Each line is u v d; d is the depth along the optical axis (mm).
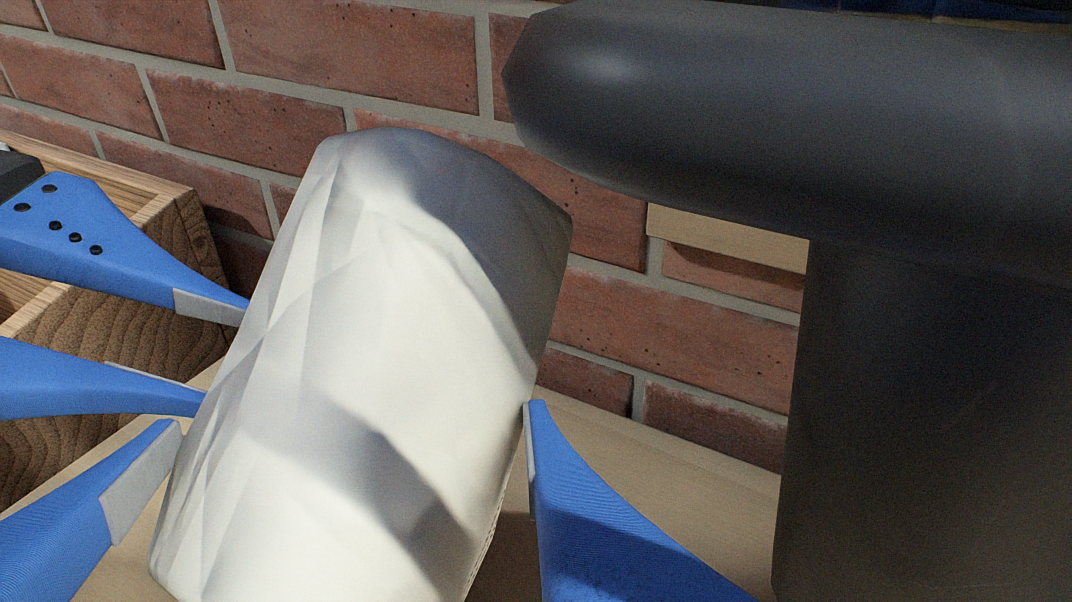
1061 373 76
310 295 132
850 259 92
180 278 218
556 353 502
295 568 118
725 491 422
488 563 385
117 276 216
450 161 135
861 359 96
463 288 134
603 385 494
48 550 105
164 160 622
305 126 506
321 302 130
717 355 429
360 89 462
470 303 135
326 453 122
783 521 138
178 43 527
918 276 82
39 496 428
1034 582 98
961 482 92
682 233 380
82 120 659
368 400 125
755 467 436
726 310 410
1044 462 84
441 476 132
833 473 112
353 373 125
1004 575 99
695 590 90
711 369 437
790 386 414
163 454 138
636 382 480
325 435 123
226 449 128
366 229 132
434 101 436
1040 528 91
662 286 426
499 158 432
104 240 221
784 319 396
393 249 130
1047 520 90
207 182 607
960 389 85
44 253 215
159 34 532
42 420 529
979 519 94
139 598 372
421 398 129
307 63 473
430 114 445
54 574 106
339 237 134
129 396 186
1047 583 98
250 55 497
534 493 123
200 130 570
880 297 89
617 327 457
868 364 95
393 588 126
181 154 607
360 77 456
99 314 545
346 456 122
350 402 124
